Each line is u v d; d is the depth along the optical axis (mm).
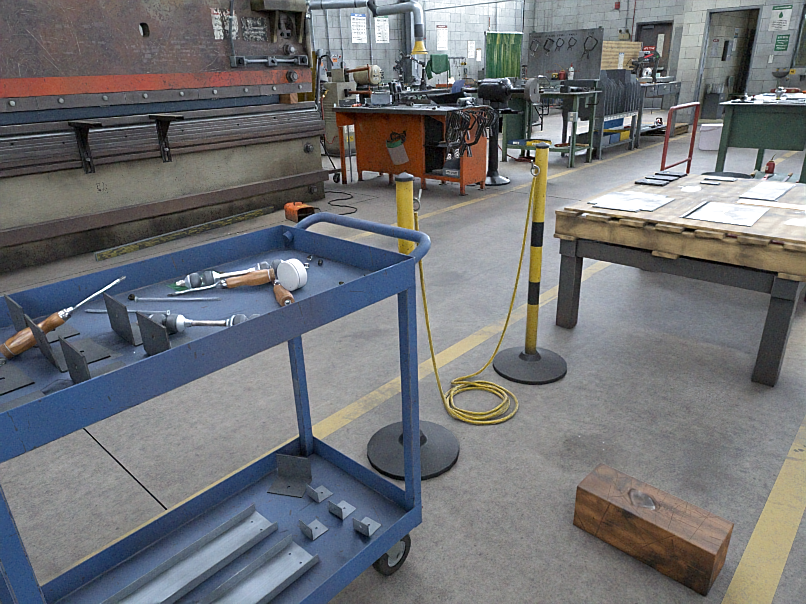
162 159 4495
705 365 2437
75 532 1656
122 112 4332
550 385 2326
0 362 923
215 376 2486
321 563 1325
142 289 1219
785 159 7178
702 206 2544
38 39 3810
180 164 4687
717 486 1747
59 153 3962
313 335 2840
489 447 1962
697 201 2651
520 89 5795
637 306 3044
